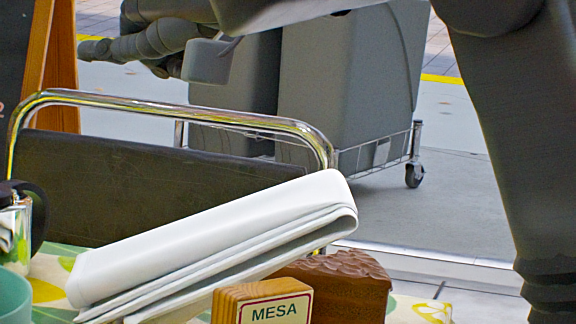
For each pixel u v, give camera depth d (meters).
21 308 0.707
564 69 0.559
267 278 1.199
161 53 0.912
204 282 1.148
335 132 3.871
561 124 0.566
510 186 0.585
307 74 3.859
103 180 1.684
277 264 1.125
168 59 0.967
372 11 3.826
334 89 3.835
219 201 1.650
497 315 3.295
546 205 0.576
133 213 1.682
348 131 3.895
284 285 1.098
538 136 0.573
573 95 0.560
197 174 1.654
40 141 1.691
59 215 1.702
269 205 1.199
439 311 1.294
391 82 4.017
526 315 3.308
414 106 4.176
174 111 1.667
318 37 3.814
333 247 3.699
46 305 1.236
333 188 1.180
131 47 0.921
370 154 4.026
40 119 3.286
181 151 1.660
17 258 1.260
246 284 1.094
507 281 3.535
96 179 1.686
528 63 0.566
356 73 3.847
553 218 0.573
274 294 1.080
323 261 1.214
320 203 1.144
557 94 0.563
